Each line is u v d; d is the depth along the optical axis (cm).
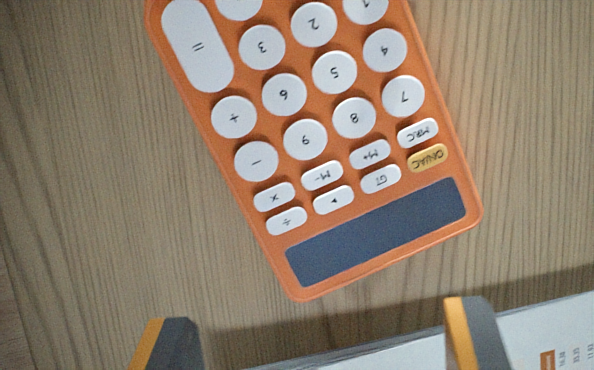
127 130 30.1
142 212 31.5
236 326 34.4
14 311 64.5
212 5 27.5
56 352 33.1
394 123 30.6
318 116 29.9
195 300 33.5
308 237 31.7
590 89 33.4
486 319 16.8
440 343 35.4
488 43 31.7
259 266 33.5
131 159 30.6
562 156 34.3
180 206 31.7
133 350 33.8
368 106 29.8
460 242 35.0
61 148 29.9
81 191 30.7
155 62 29.3
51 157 29.9
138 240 31.9
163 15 27.0
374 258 32.7
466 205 32.6
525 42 32.0
